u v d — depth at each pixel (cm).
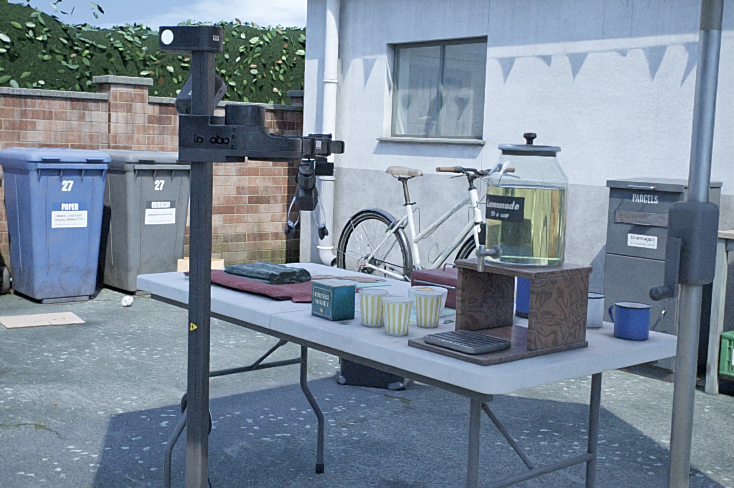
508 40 610.5
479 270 205.3
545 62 588.6
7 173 656.2
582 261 573.8
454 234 654.6
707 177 169.8
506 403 435.3
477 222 550.3
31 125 700.7
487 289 223.0
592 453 235.7
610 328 237.9
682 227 168.9
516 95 607.3
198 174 198.2
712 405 445.1
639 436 392.9
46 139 709.1
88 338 541.4
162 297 292.8
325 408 417.2
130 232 674.0
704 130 168.7
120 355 503.0
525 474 219.2
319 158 261.2
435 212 667.8
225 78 865.7
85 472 330.1
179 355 507.3
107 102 737.3
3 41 729.6
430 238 672.8
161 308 640.7
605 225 560.1
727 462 364.4
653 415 424.5
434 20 660.5
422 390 452.8
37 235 629.8
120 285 691.4
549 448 373.0
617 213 500.8
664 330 481.0
